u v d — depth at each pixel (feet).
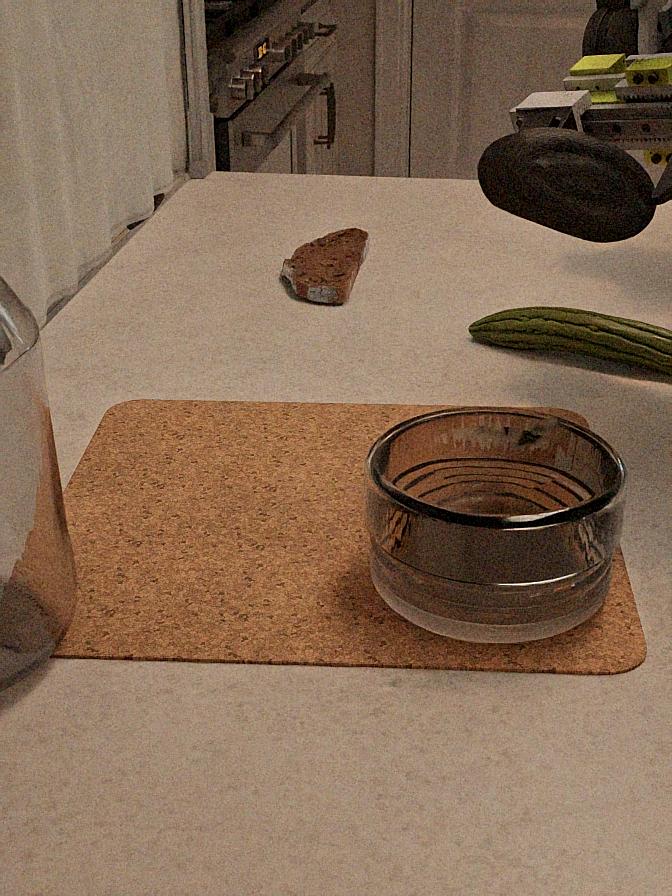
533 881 1.713
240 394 3.128
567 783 1.882
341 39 12.108
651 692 2.073
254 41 7.897
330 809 1.836
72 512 2.595
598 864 1.739
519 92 12.079
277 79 8.853
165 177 4.752
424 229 4.332
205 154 4.946
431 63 12.076
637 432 2.927
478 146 12.363
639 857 1.751
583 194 2.276
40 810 1.838
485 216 4.463
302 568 2.400
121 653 2.163
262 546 2.472
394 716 2.021
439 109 12.255
